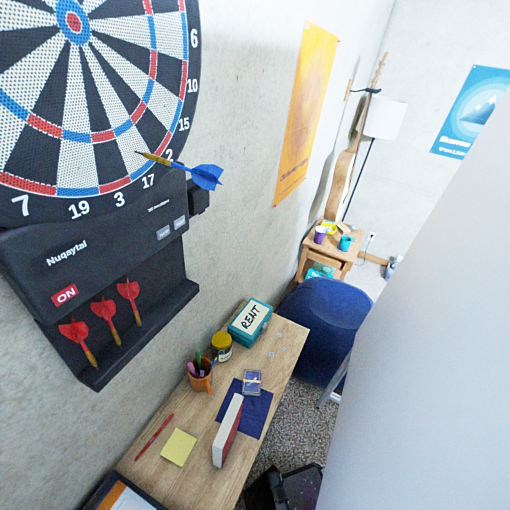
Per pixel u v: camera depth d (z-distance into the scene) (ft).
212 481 2.392
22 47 0.733
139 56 1.042
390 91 6.897
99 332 1.535
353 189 8.010
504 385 0.885
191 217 1.958
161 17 1.062
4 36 0.695
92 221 1.130
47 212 0.954
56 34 0.788
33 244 0.953
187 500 2.274
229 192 2.370
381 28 5.831
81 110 0.927
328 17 2.897
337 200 5.807
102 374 1.518
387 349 2.241
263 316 3.611
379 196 8.477
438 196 7.766
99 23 0.877
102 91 0.966
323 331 5.111
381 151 7.749
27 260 0.955
